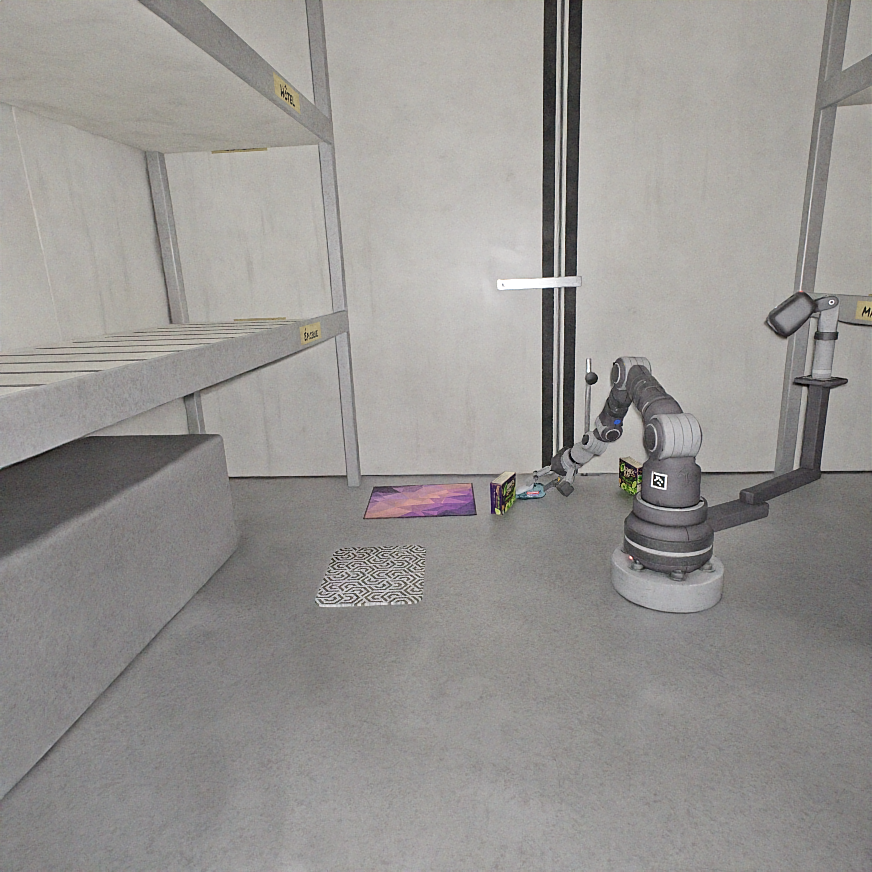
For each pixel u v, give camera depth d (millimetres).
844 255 1365
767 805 595
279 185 1437
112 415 554
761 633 864
